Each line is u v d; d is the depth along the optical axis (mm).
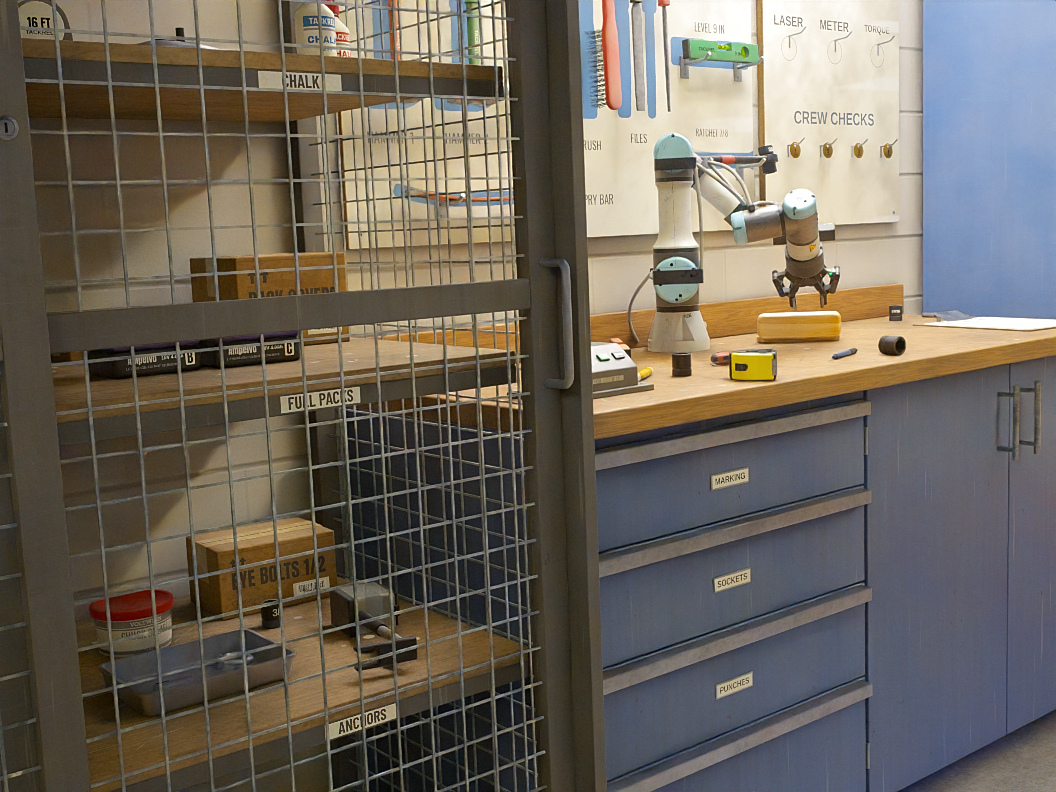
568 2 1604
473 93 1653
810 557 2204
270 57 1468
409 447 2124
